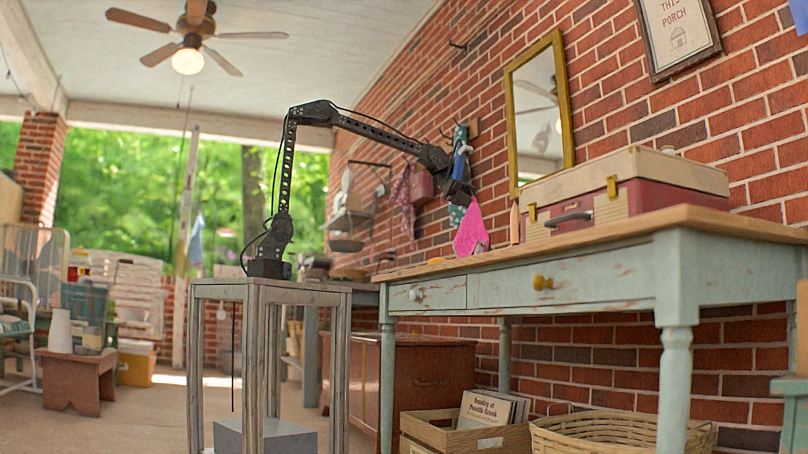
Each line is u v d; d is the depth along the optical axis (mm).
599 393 1552
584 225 1021
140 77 4087
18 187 3687
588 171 1023
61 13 2902
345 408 1375
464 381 2134
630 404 1413
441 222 2830
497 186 2313
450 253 2685
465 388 2130
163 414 2338
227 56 3837
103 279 3951
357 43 3702
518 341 2038
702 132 1268
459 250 1542
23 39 2877
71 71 3814
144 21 2794
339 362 1383
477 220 1543
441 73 3006
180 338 4315
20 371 2599
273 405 1567
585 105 1778
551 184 1140
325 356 2841
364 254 4063
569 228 1066
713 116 1230
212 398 3024
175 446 1789
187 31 2990
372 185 4041
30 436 1425
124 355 3046
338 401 1361
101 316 2349
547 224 1080
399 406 2007
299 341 3580
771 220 1035
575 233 891
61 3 2782
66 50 3436
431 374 2084
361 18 3358
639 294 772
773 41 1021
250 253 10390
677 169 945
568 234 910
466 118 2656
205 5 2714
